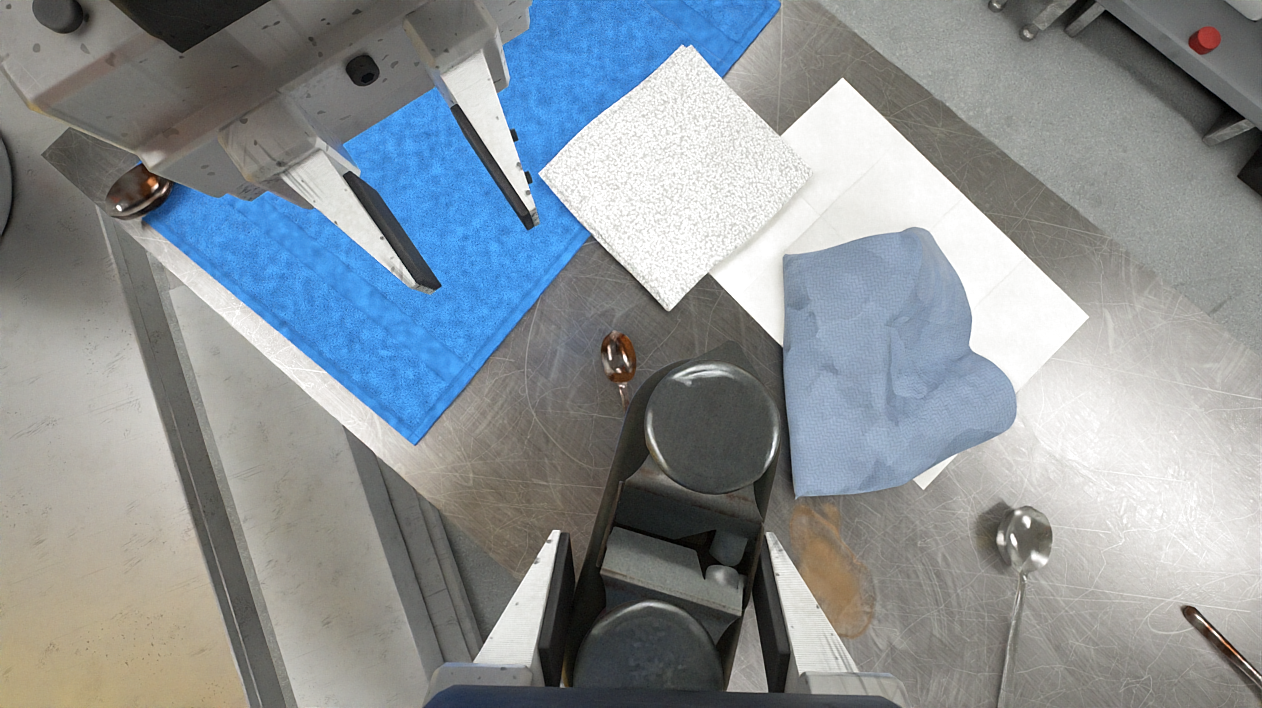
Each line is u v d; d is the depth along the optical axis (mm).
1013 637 455
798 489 452
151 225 475
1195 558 471
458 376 469
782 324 482
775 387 477
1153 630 465
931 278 441
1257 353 1416
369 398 466
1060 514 472
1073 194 1445
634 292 483
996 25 1484
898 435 434
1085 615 465
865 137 500
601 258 485
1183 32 1350
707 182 476
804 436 448
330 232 478
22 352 582
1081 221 497
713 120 483
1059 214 497
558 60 496
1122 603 467
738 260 487
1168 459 479
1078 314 489
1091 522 472
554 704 50
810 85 503
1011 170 500
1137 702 460
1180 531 473
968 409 447
